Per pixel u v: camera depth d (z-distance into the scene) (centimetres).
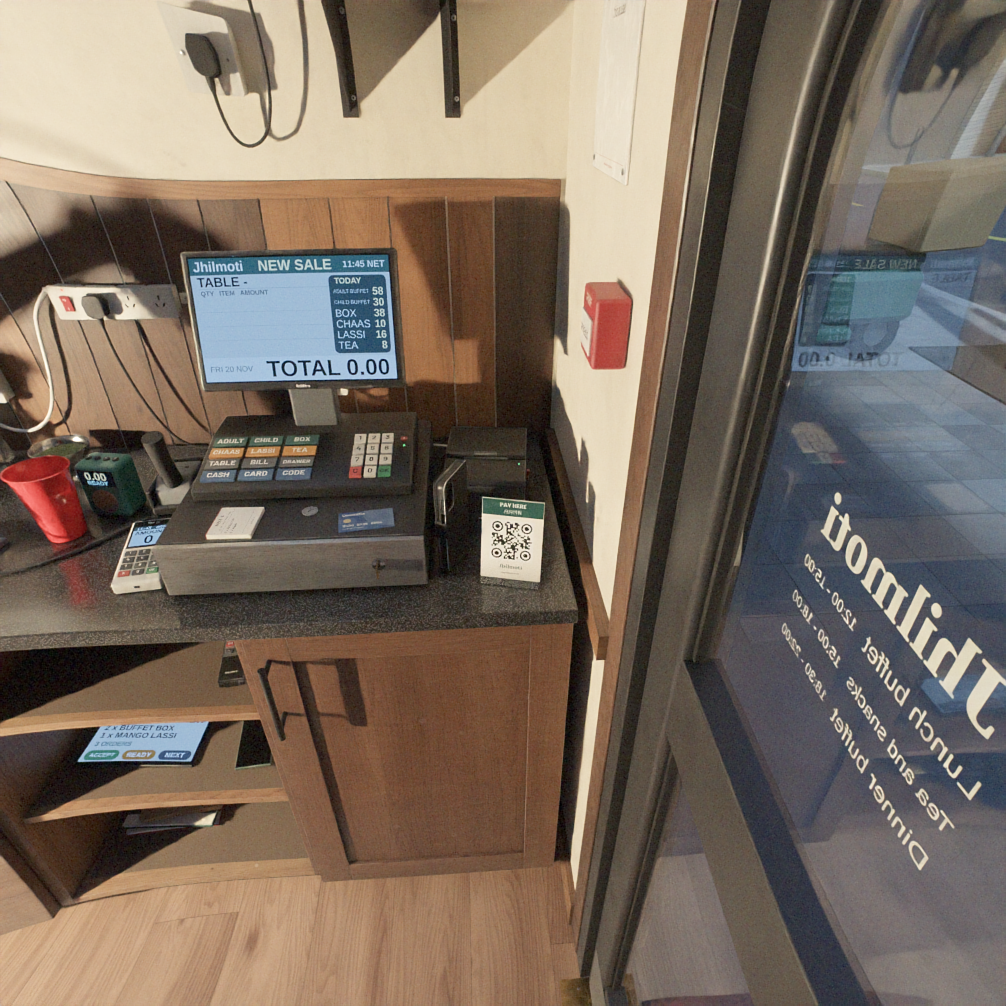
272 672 105.4
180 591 100.4
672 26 59.2
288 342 106.9
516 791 131.5
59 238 119.8
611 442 91.0
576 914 138.3
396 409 144.7
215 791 130.3
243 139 113.2
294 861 146.8
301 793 124.7
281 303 104.7
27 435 141.0
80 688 118.8
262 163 115.5
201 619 97.5
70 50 107.1
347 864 140.9
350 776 124.1
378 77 109.7
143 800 128.3
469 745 121.7
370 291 105.2
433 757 122.8
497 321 135.4
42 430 140.3
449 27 97.0
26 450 142.7
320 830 132.5
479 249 127.0
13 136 112.5
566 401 130.9
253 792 130.4
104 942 145.2
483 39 108.0
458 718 117.0
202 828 152.7
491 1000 134.6
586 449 110.5
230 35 103.6
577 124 107.5
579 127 105.8
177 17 102.1
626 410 81.9
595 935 127.0
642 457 72.5
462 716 116.8
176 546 96.2
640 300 73.7
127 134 112.0
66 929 148.0
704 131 51.2
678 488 67.5
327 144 114.7
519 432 121.2
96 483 115.0
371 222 122.6
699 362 59.7
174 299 124.5
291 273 103.2
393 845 139.3
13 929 139.6
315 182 117.4
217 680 118.7
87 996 138.9
